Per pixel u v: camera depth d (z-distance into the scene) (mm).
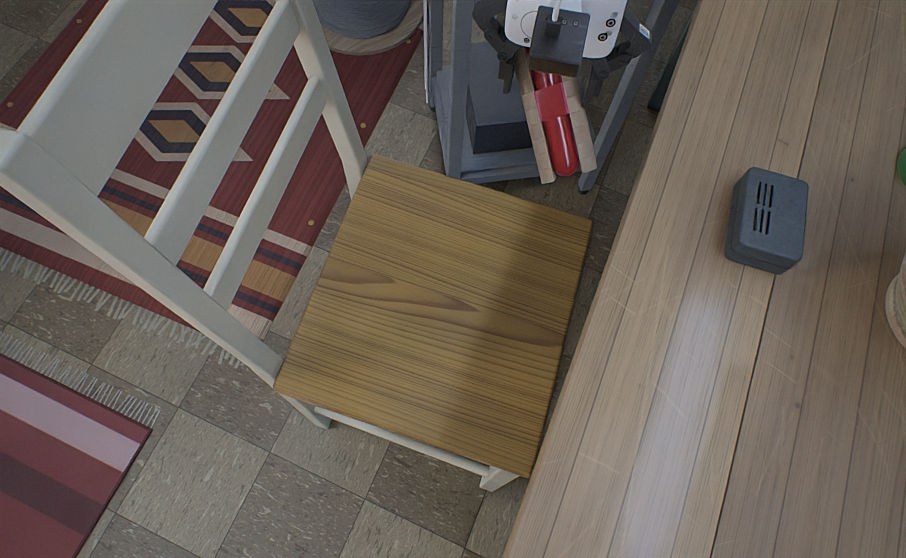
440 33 1294
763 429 517
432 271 873
